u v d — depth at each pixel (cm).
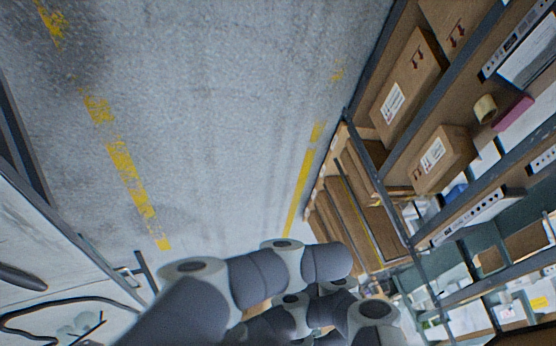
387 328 11.1
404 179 139.3
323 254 11.6
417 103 107.1
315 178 175.4
